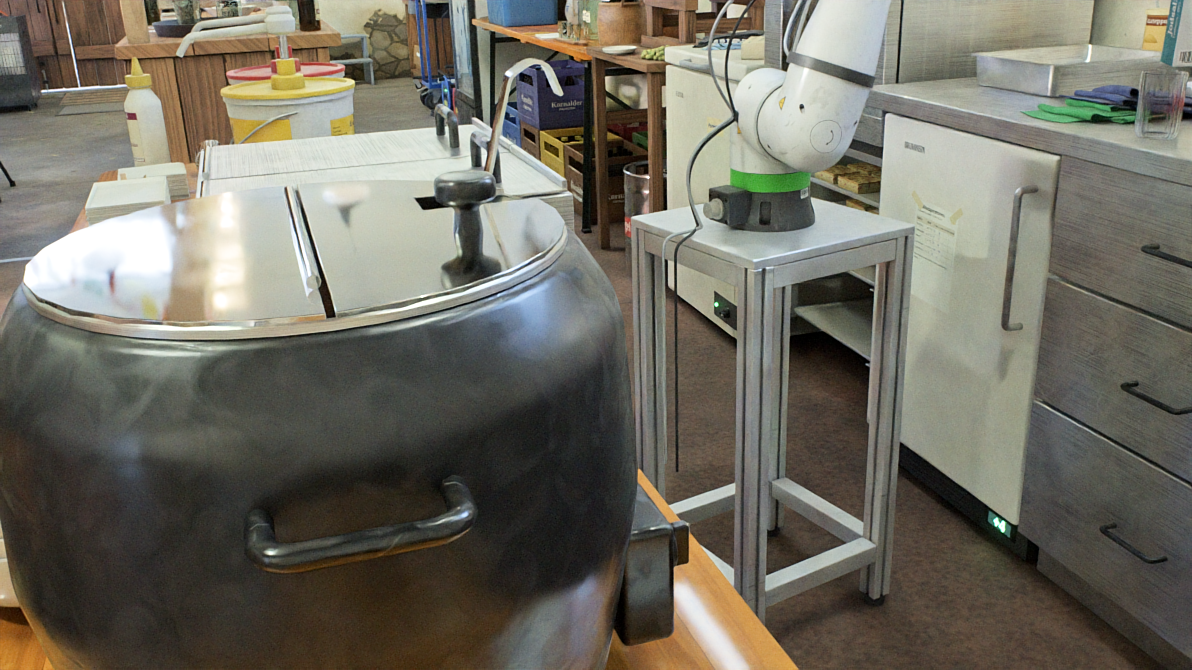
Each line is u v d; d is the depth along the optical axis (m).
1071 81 2.117
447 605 0.479
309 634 0.461
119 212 1.607
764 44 2.932
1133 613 1.822
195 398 0.441
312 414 0.442
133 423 0.443
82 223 1.889
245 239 0.570
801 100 1.574
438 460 0.461
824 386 3.047
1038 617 2.010
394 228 0.581
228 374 0.442
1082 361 1.855
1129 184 1.701
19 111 8.878
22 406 0.469
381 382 0.452
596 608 0.564
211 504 0.443
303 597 0.456
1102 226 1.768
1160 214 1.650
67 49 9.675
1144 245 1.653
